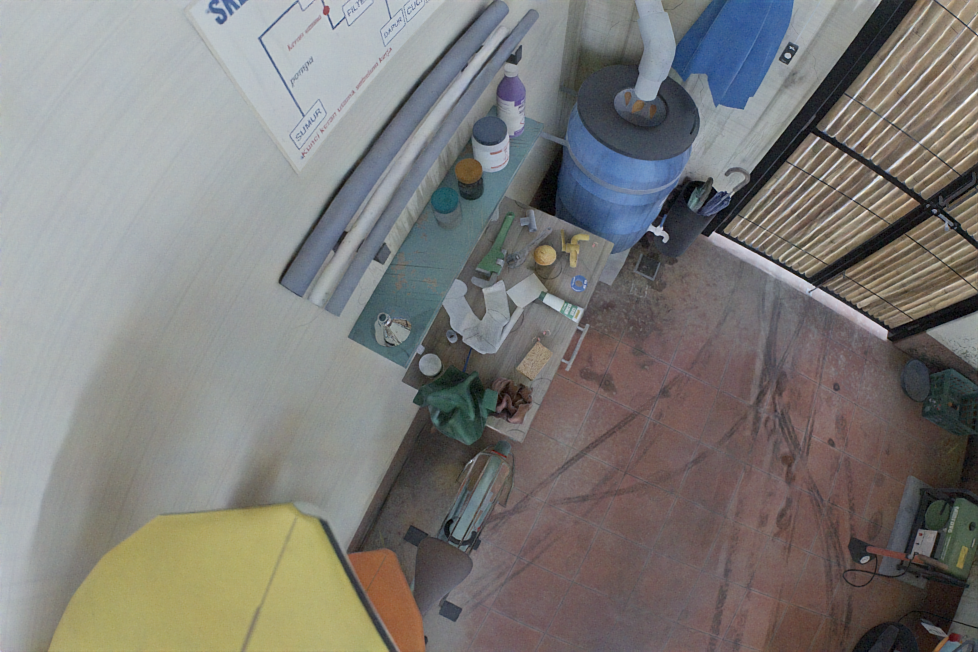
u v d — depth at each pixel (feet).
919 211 4.571
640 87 4.140
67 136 0.798
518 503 6.778
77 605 0.815
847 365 7.221
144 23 0.840
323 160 1.963
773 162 5.473
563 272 4.870
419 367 4.400
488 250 4.949
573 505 6.754
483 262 4.807
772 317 7.485
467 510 5.142
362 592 0.832
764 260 7.777
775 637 6.012
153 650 0.764
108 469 1.367
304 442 3.119
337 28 1.553
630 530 6.627
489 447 7.012
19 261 0.795
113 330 1.222
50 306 0.945
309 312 2.475
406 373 4.611
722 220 7.231
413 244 3.262
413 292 3.165
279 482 2.960
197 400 1.806
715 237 7.902
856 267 6.326
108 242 1.081
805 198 5.770
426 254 3.239
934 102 3.247
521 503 6.778
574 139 4.836
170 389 1.607
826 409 7.025
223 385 1.961
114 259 1.128
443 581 3.928
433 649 6.166
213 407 1.942
